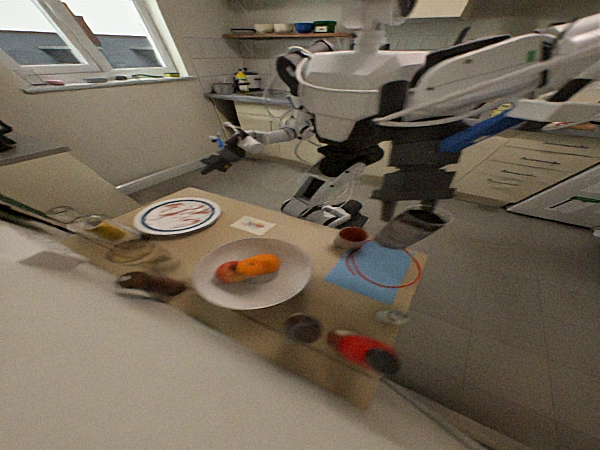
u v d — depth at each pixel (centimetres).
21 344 14.4
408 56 39.1
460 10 101.1
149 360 19.6
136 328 25.6
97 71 133.5
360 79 42.0
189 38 149.9
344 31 144.4
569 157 120.8
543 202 150.2
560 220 157.8
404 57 38.6
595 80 20.9
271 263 45.9
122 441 10.7
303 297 47.0
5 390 10.7
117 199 115.3
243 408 18.5
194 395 17.3
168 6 131.4
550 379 84.7
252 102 174.4
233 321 42.7
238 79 176.5
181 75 167.8
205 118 200.2
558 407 78.0
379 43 41.4
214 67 176.0
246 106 180.7
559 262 131.9
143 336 24.2
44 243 35.4
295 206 89.4
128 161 171.7
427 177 28.2
